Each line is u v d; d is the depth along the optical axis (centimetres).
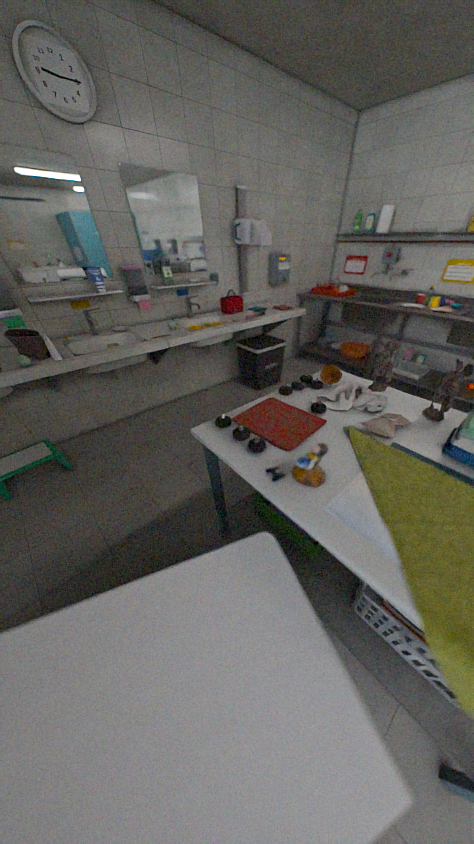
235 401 249.8
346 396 98.2
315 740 40.2
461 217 210.3
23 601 110.8
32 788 36.7
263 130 182.9
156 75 135.8
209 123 160.7
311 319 331.4
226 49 148.7
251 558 63.3
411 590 45.6
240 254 216.5
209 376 265.6
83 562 124.3
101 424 213.8
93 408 202.7
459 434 71.1
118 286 172.4
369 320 253.4
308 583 98.9
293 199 226.6
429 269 240.8
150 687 45.0
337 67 169.3
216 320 217.0
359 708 43.0
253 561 62.7
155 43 130.0
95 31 116.7
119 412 219.1
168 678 45.9
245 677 46.0
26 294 145.0
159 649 49.2
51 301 153.6
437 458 74.0
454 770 71.3
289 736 40.5
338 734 40.7
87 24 114.4
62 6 108.3
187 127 154.7
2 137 114.6
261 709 42.9
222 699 43.8
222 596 56.5
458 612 42.8
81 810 35.2
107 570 121.3
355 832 34.0
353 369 312.8
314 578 100.4
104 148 136.6
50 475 170.5
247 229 192.2
